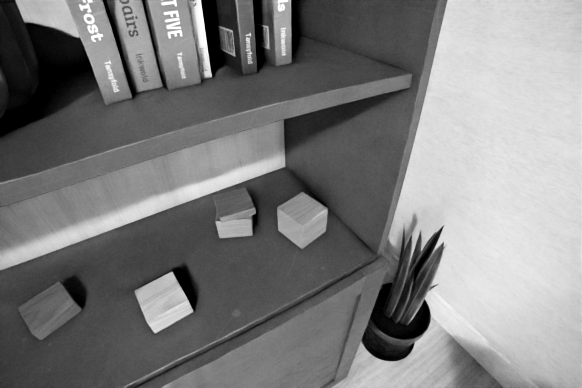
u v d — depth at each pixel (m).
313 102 0.285
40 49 0.376
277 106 0.267
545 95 0.602
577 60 0.542
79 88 0.326
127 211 0.583
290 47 0.350
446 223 0.971
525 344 0.838
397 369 1.012
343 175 0.539
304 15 0.469
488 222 0.828
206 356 0.404
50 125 0.250
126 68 0.282
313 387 0.805
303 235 0.521
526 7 0.578
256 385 0.562
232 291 0.476
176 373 0.385
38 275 0.496
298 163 0.676
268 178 0.708
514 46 0.620
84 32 0.239
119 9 0.252
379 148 0.433
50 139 0.229
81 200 0.519
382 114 0.404
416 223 1.099
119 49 0.284
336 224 0.588
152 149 0.228
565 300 0.703
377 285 0.563
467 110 0.773
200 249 0.545
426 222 1.052
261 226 0.588
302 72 0.334
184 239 0.564
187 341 0.411
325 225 0.561
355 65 0.355
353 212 0.551
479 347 0.984
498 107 0.697
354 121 0.461
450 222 0.955
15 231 0.484
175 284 0.446
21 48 0.249
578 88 0.553
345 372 0.867
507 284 0.831
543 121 0.621
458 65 0.749
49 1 0.356
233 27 0.305
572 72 0.553
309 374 0.704
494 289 0.877
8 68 0.229
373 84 0.313
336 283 0.496
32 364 0.382
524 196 0.712
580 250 0.640
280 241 0.557
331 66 0.352
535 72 0.603
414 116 0.362
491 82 0.690
